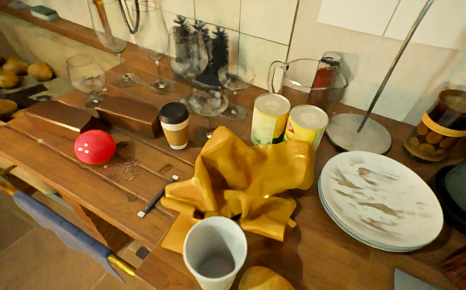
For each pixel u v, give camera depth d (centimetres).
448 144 53.9
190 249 35.0
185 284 39.8
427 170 57.3
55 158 60.3
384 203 48.1
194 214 45.0
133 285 122.0
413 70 60.3
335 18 60.8
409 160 59.1
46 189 84.0
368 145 60.6
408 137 59.7
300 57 71.3
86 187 55.1
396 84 63.8
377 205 47.8
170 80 84.6
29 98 108.9
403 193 49.8
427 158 57.2
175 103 58.8
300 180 47.4
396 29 56.5
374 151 59.4
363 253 44.1
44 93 113.6
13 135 64.8
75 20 109.5
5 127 66.6
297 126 50.9
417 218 46.0
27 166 58.5
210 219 35.5
